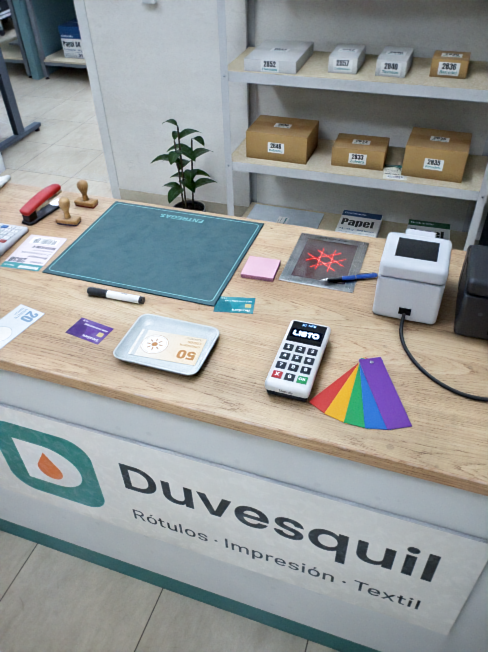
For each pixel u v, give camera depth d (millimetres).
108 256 1366
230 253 1358
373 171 2565
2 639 1597
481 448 909
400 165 2603
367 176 2530
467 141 2445
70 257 1369
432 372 1040
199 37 2764
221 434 1061
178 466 1173
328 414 969
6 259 1375
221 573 1457
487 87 2157
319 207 3134
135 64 2966
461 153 2370
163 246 1392
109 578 1720
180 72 2910
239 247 1376
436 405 980
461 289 1123
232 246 1381
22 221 1501
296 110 2831
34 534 1770
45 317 1201
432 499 971
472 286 1029
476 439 922
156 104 3072
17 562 1768
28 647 1578
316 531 1151
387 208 3001
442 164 2428
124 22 2843
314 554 1214
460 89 2169
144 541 1494
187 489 1221
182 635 1589
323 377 1040
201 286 1260
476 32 2362
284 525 1179
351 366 1059
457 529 1001
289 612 1468
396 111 2671
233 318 1177
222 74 2444
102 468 1293
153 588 1692
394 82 2237
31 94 5164
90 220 1508
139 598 1671
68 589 1698
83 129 4478
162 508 1318
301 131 2615
